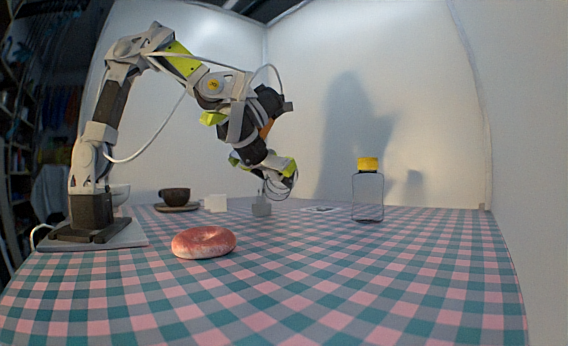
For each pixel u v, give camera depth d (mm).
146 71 701
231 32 963
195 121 872
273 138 1077
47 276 110
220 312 145
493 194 381
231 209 669
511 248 159
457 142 502
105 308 111
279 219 518
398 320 122
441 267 191
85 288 126
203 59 266
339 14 758
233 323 132
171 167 806
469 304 111
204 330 119
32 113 1104
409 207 600
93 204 261
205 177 910
